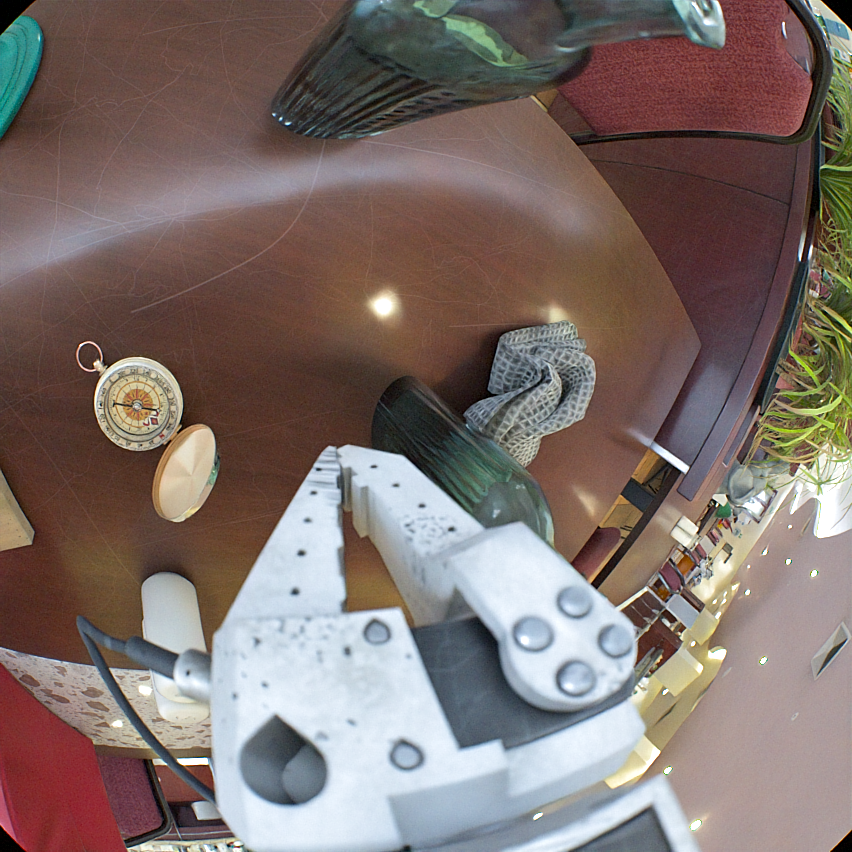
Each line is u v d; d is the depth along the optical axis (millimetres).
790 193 351
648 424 494
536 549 65
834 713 653
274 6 77
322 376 206
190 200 122
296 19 87
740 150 419
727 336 490
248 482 213
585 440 403
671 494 842
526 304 256
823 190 340
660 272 327
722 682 3332
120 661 216
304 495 88
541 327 272
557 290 264
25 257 81
